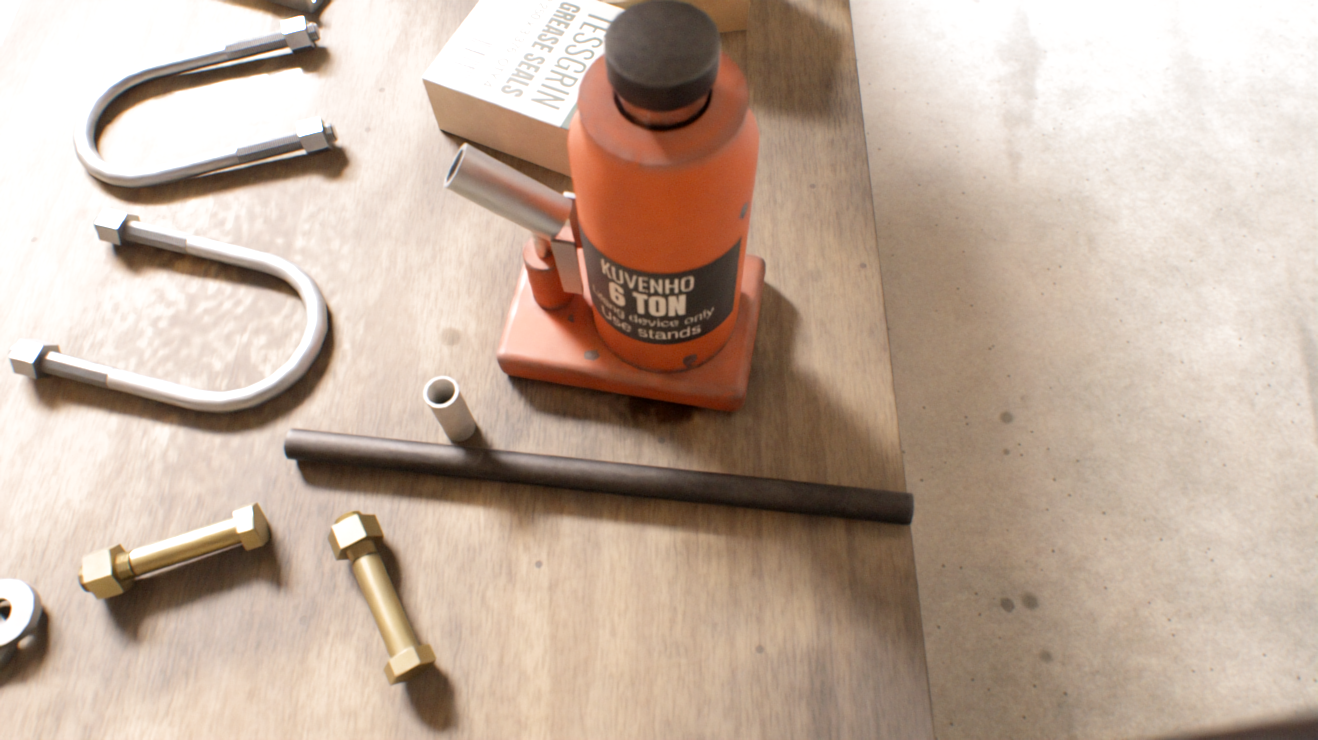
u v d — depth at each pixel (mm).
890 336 781
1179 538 699
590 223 384
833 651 434
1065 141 873
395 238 545
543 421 490
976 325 785
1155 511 709
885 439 482
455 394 449
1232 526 702
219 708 427
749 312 493
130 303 528
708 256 387
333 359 509
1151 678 654
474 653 437
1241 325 781
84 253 544
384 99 594
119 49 618
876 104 897
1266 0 952
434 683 431
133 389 490
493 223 549
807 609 443
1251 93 896
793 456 479
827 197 553
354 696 429
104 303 528
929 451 734
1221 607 675
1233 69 910
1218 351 770
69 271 538
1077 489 718
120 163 574
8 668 437
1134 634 668
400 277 533
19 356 491
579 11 564
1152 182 850
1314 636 665
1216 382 757
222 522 452
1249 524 703
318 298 515
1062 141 873
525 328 491
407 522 466
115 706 429
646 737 419
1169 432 738
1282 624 669
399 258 539
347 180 565
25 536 466
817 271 530
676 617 443
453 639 440
